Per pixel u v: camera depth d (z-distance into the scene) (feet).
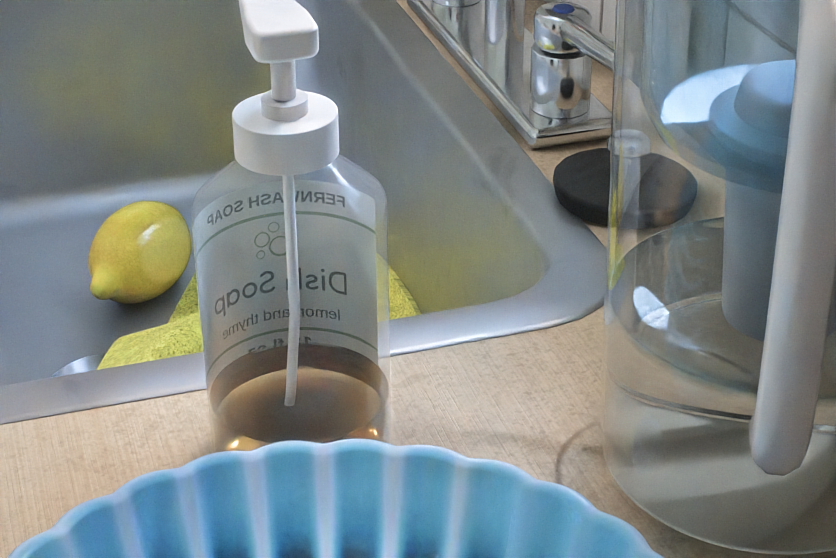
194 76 3.644
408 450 1.768
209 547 1.715
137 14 3.535
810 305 1.368
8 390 2.058
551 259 2.354
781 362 1.405
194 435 1.986
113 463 1.935
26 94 3.537
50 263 3.480
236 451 1.766
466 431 1.992
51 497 1.876
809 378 1.411
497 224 2.577
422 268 3.021
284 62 1.691
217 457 1.757
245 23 1.686
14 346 3.192
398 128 3.064
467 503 1.734
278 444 1.777
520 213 2.490
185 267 3.335
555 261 2.345
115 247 3.209
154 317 3.288
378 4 3.262
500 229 2.566
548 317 2.211
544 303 2.243
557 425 2.002
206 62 3.638
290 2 1.724
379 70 3.145
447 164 2.794
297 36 1.657
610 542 1.648
